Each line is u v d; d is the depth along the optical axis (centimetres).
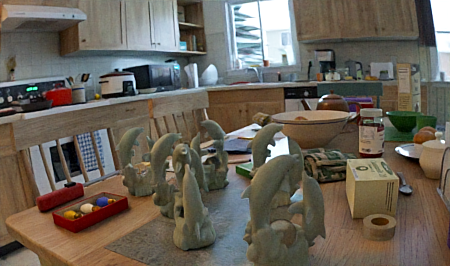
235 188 63.3
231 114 357.6
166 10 349.0
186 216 37.2
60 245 41.3
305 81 308.6
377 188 41.2
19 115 173.8
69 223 45.8
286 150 92.3
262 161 53.3
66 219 46.1
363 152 74.6
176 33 366.3
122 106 260.2
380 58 312.1
